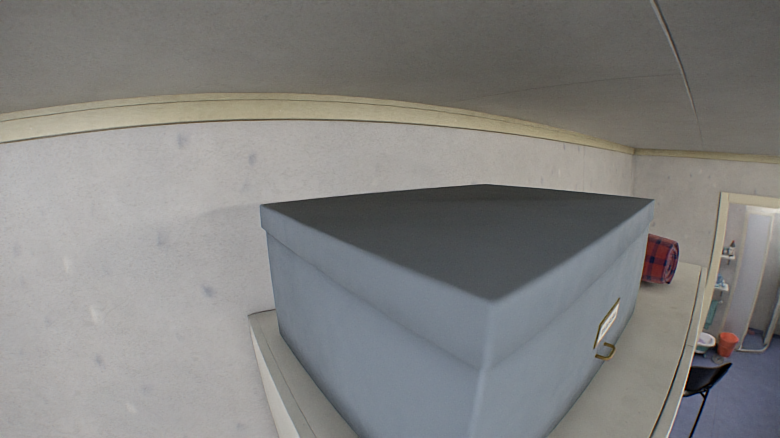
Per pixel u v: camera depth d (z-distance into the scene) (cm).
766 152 80.3
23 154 26.9
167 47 22.7
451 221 27.6
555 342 17.6
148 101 37.5
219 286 48.9
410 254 18.1
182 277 45.1
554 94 49.4
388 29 26.1
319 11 21.6
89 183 34.7
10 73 14.9
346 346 24.3
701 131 63.1
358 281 19.9
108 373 36.9
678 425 164.9
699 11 12.9
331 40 28.2
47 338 30.2
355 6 21.2
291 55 31.5
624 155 157.4
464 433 13.6
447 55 33.5
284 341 43.6
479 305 11.8
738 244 225.5
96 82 25.6
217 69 32.4
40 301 29.8
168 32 19.8
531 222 26.1
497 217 28.9
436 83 47.4
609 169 140.7
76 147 32.6
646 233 39.5
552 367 18.4
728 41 14.9
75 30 13.9
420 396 16.6
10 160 25.5
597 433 21.6
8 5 8.0
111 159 36.5
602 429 21.9
